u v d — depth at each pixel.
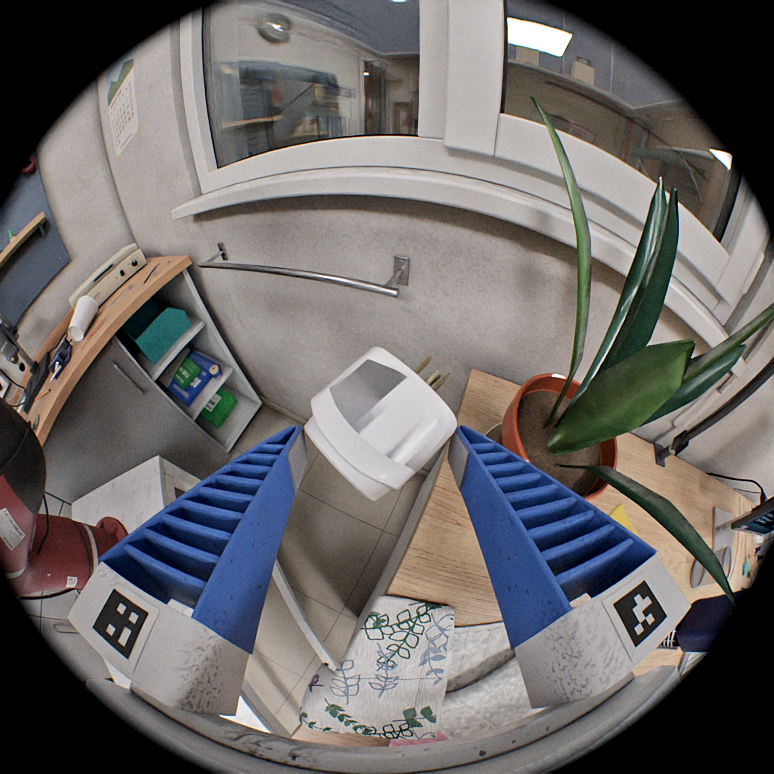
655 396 0.064
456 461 0.105
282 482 0.084
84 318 0.316
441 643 0.176
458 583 0.231
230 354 0.861
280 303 0.554
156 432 0.590
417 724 0.091
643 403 0.075
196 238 0.470
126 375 0.427
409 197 0.221
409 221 0.297
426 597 0.223
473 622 0.197
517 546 0.050
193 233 0.457
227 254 0.483
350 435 0.090
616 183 0.122
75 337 0.307
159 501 0.313
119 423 0.445
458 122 0.162
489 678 0.125
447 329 0.420
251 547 0.053
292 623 0.647
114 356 0.395
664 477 0.259
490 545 0.065
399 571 0.245
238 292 0.587
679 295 0.122
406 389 0.097
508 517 0.058
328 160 0.270
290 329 0.621
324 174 0.228
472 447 0.094
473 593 0.221
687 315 0.126
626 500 0.257
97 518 0.251
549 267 0.255
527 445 0.221
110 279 0.414
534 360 0.380
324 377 0.740
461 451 0.099
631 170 0.095
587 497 0.160
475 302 0.355
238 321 0.708
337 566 0.812
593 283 0.233
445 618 0.194
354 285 0.339
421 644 0.174
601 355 0.158
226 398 1.060
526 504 0.066
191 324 0.701
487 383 0.402
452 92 0.129
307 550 0.845
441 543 0.263
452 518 0.282
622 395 0.089
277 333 0.663
